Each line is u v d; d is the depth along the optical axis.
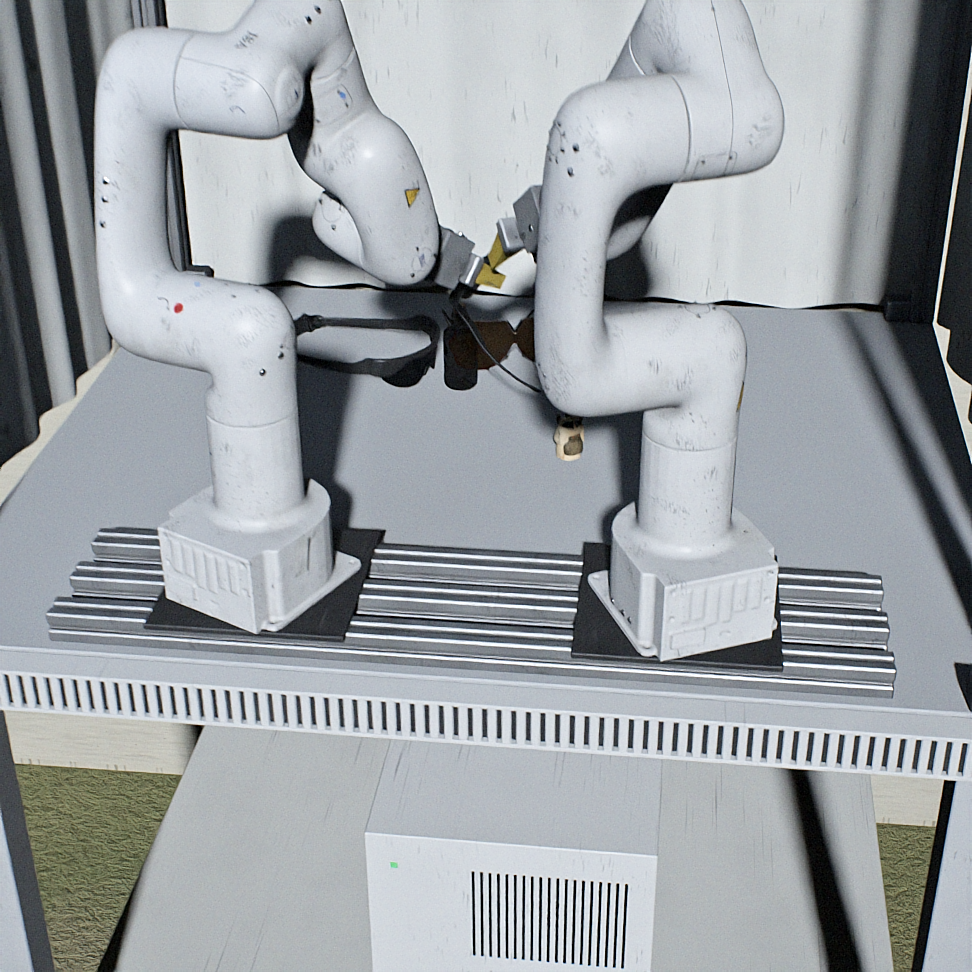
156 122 1.299
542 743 1.386
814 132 1.973
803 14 1.904
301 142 1.387
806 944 2.033
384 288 2.226
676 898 2.105
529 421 1.813
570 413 1.281
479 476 1.705
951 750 1.334
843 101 1.964
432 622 1.417
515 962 1.957
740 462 1.728
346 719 1.395
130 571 1.494
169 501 1.663
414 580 1.511
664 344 1.263
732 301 2.179
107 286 1.348
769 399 1.857
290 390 1.362
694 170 1.164
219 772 2.330
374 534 1.535
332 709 1.392
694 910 2.086
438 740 1.393
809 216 2.026
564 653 1.384
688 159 1.155
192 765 2.344
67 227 1.841
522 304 2.099
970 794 1.403
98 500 1.666
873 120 1.976
